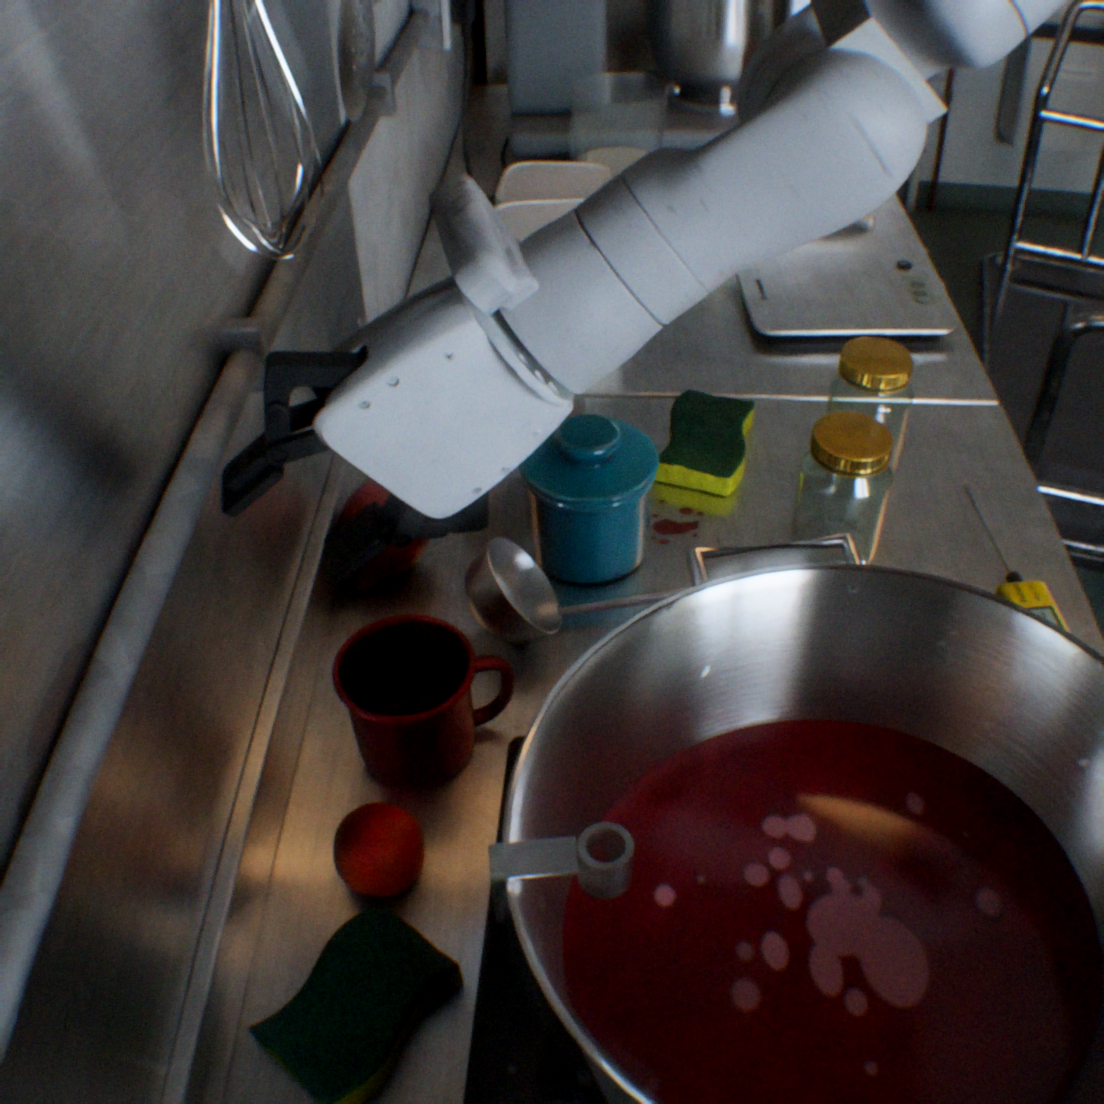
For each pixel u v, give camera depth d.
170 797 0.527
